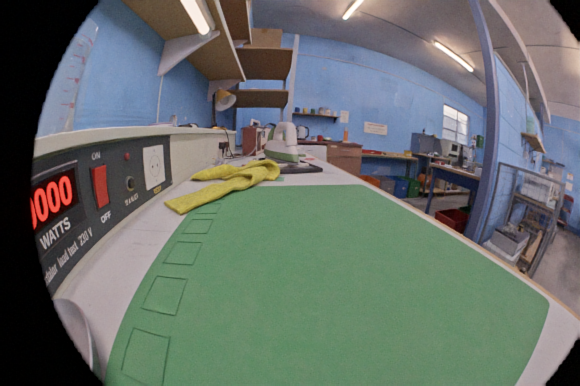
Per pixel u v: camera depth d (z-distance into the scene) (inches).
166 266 4.61
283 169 20.67
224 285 4.67
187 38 13.94
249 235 7.76
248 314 3.85
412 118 139.14
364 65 115.45
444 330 3.23
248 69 57.81
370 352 3.01
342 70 112.73
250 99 56.71
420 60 111.13
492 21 27.58
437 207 115.58
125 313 2.05
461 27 51.15
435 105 142.75
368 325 3.82
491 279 4.65
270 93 49.35
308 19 77.40
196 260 5.43
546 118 72.01
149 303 2.89
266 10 64.47
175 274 4.43
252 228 8.40
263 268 5.80
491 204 37.37
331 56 107.50
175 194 11.86
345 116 123.20
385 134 135.75
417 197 136.31
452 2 35.91
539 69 36.35
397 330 3.56
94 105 5.01
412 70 126.54
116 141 5.12
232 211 9.97
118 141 5.29
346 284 5.39
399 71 123.86
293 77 46.66
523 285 3.61
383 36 89.10
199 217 8.67
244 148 35.13
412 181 141.71
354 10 65.33
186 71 22.70
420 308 4.19
